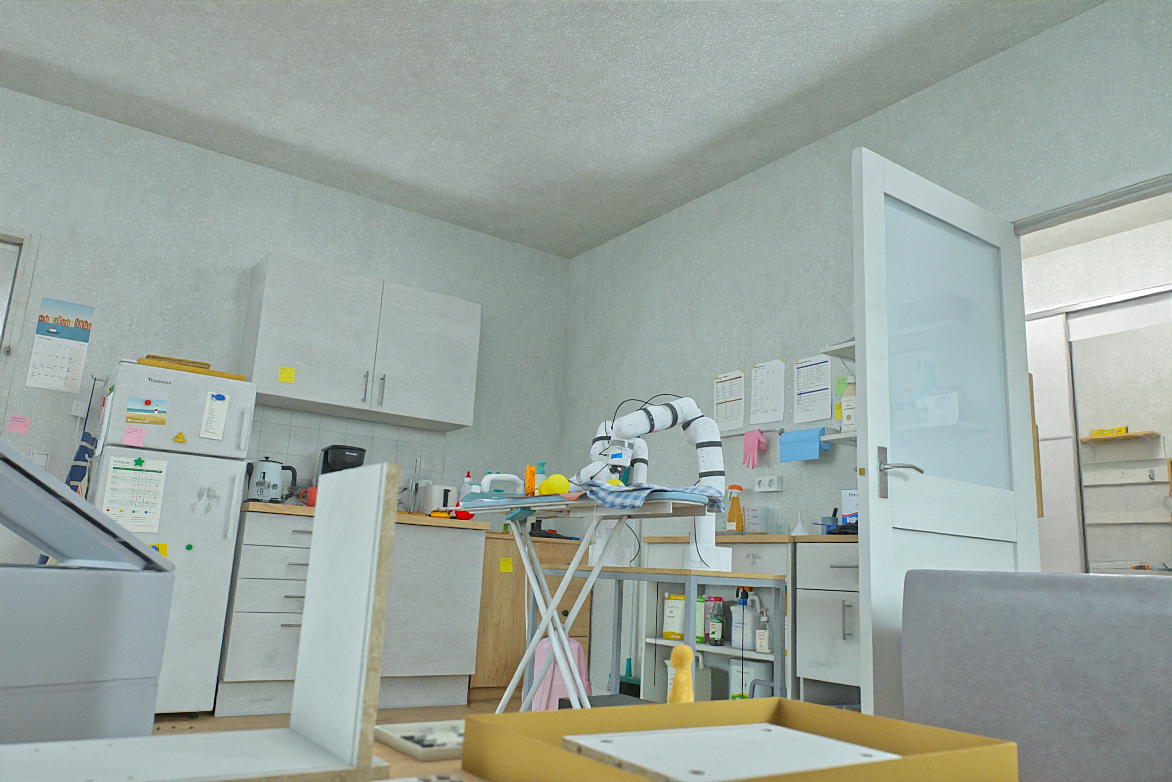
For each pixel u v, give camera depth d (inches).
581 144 164.46
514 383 209.27
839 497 140.99
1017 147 125.19
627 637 179.84
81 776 29.19
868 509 94.37
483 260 209.23
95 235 159.86
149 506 136.64
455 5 125.69
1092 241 196.34
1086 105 117.75
